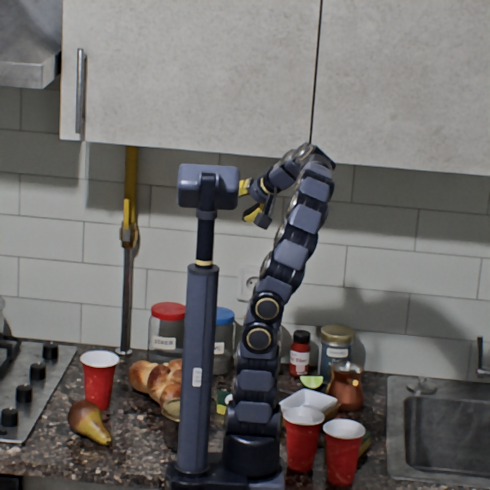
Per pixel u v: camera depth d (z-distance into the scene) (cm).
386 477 271.2
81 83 269.6
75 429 278.2
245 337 228.2
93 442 277.7
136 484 266.9
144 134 275.8
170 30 268.9
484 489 269.0
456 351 317.3
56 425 284.0
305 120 271.6
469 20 262.5
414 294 314.2
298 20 265.8
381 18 264.1
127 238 310.3
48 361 313.4
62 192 315.4
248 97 271.4
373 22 264.5
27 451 272.2
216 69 270.3
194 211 313.6
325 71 268.3
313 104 273.8
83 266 320.4
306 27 266.1
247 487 233.2
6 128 312.2
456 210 307.3
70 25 270.6
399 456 279.8
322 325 318.8
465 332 315.7
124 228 309.8
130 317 323.0
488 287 311.9
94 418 277.2
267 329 227.4
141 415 291.0
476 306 313.6
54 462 268.5
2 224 319.3
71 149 312.1
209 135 274.5
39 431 280.9
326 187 230.4
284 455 277.5
